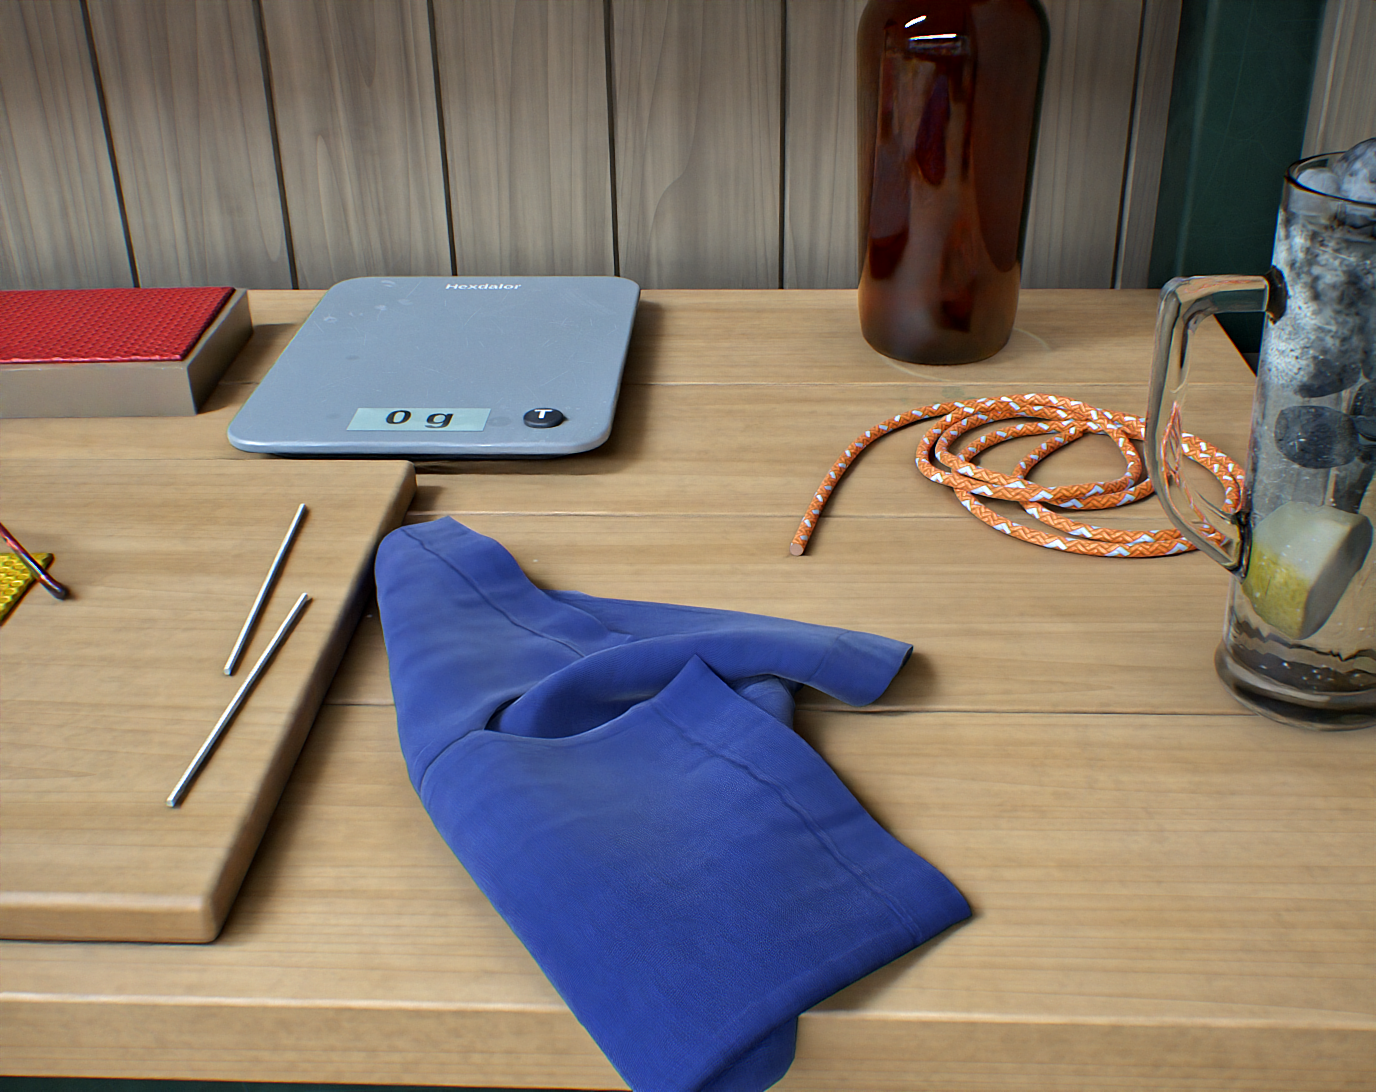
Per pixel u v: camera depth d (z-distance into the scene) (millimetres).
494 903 432
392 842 472
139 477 659
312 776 501
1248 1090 413
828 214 917
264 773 477
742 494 671
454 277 871
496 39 879
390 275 947
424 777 474
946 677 545
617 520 652
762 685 511
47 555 595
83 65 897
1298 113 822
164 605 565
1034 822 475
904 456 701
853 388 770
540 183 916
